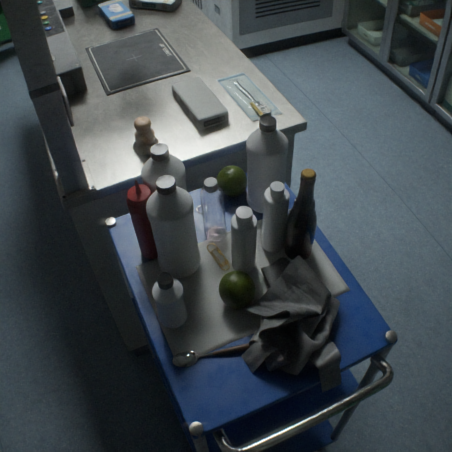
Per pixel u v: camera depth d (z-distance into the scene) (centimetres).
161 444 161.1
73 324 192.2
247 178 110.5
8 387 174.4
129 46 154.1
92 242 126.2
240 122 126.8
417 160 246.4
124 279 130.3
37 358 182.5
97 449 159.7
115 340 187.5
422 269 203.4
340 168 243.5
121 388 174.8
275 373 89.1
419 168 242.6
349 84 290.4
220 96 134.4
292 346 88.3
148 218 92.1
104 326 191.5
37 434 162.7
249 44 300.3
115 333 189.4
